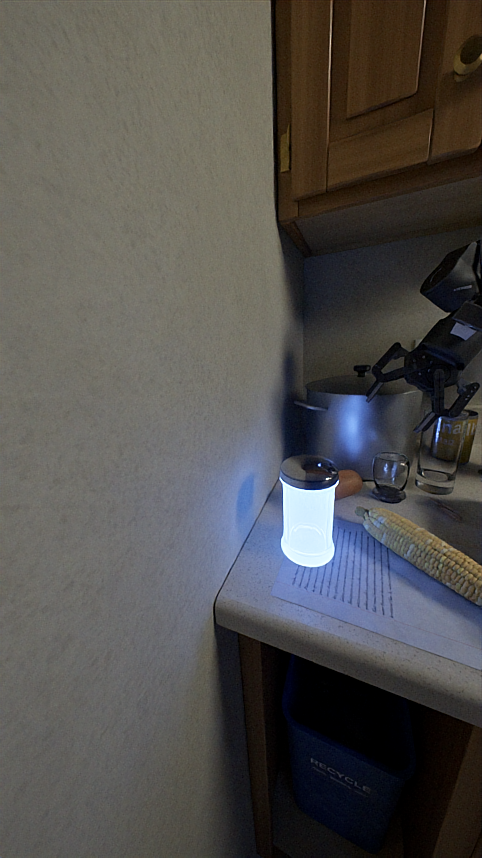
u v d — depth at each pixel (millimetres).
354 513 471
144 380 200
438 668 251
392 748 596
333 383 582
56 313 139
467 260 384
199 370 271
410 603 311
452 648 265
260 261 416
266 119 403
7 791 131
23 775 138
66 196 140
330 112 402
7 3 113
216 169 278
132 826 218
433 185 396
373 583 339
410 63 352
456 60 319
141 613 213
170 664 255
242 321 365
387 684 263
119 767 201
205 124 254
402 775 467
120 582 190
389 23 349
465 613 296
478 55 310
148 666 225
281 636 301
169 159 211
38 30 124
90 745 175
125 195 174
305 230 566
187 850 310
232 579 361
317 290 742
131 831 218
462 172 375
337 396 536
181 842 296
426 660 258
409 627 287
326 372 796
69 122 139
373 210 495
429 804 470
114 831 200
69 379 147
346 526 441
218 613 333
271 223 454
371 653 268
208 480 303
